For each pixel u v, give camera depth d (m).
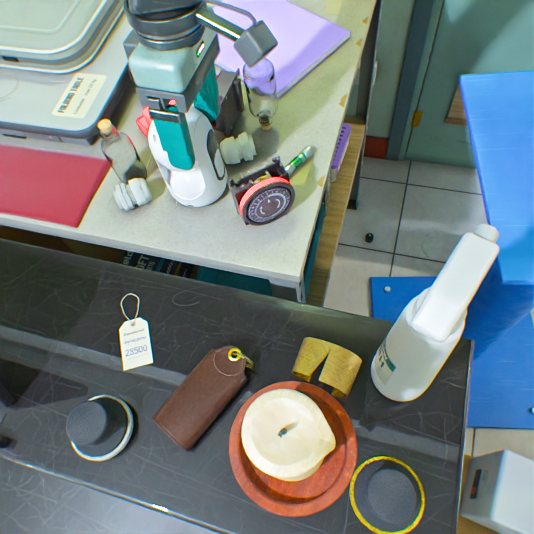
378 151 1.730
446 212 1.625
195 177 0.558
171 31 0.374
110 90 0.661
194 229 0.586
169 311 0.553
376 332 0.509
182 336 0.536
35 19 0.683
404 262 1.560
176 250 0.575
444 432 0.456
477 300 1.017
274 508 0.241
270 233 0.569
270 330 0.526
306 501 0.244
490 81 0.716
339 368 0.454
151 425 0.495
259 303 0.543
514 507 0.804
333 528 0.431
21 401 0.526
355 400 0.480
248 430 0.208
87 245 1.024
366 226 1.640
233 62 0.700
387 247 1.593
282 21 0.728
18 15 0.693
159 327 0.545
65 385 0.528
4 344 0.561
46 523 0.589
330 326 0.519
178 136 0.452
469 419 1.303
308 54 0.687
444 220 1.612
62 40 0.654
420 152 1.684
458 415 0.461
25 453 0.499
